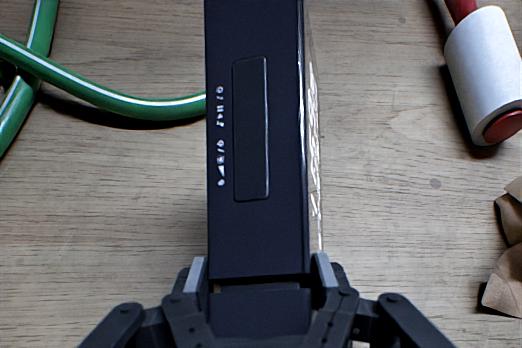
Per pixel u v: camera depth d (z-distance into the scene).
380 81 0.346
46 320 0.257
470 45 0.315
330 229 0.300
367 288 0.291
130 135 0.301
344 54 0.349
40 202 0.278
